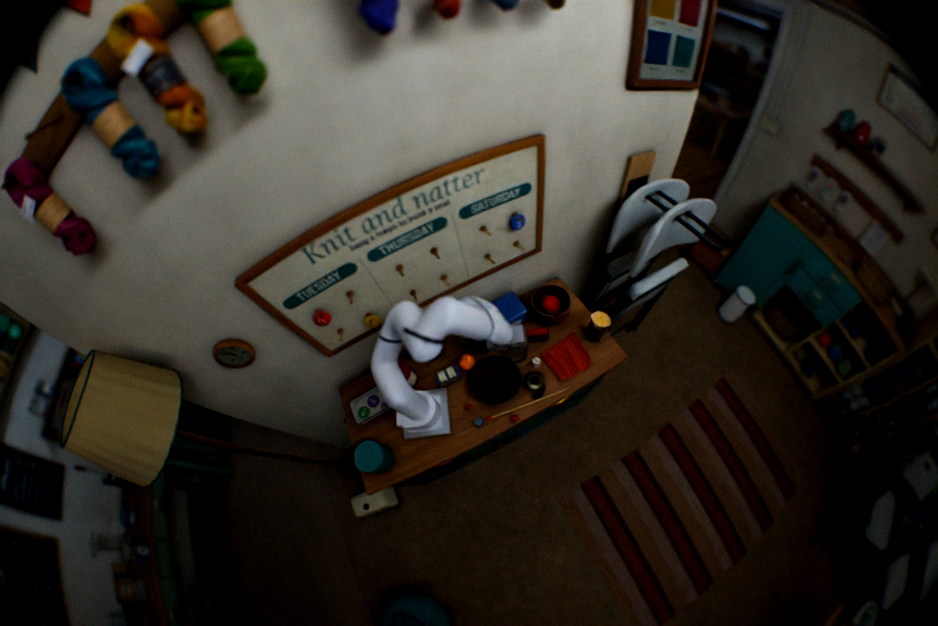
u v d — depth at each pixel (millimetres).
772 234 1078
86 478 721
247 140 321
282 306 624
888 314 473
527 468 1465
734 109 2111
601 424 1494
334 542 1413
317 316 690
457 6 229
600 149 658
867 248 580
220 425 1845
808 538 745
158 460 387
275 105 301
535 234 838
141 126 184
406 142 469
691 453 1277
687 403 1421
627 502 1250
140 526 825
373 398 985
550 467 1442
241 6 142
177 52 139
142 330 435
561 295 1001
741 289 1402
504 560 1240
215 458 627
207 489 1712
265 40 208
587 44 380
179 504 1422
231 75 189
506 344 774
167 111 171
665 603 915
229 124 282
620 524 1203
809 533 758
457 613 1125
